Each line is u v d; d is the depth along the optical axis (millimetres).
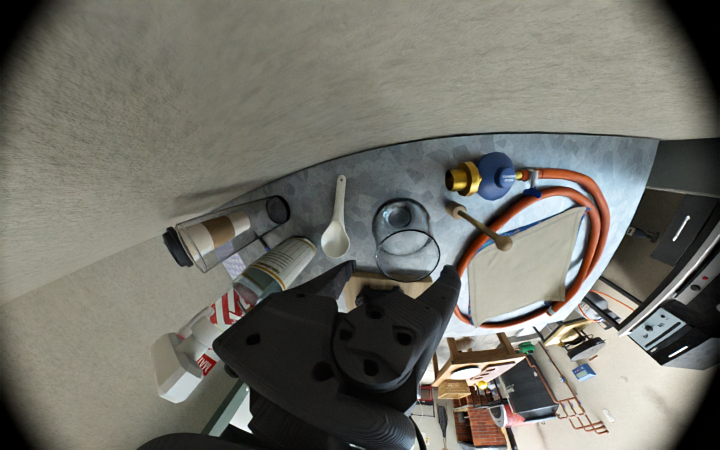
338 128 82
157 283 295
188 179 68
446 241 185
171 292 337
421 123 91
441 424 1867
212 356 408
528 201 113
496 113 62
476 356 640
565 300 118
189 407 220
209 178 87
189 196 105
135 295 215
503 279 175
